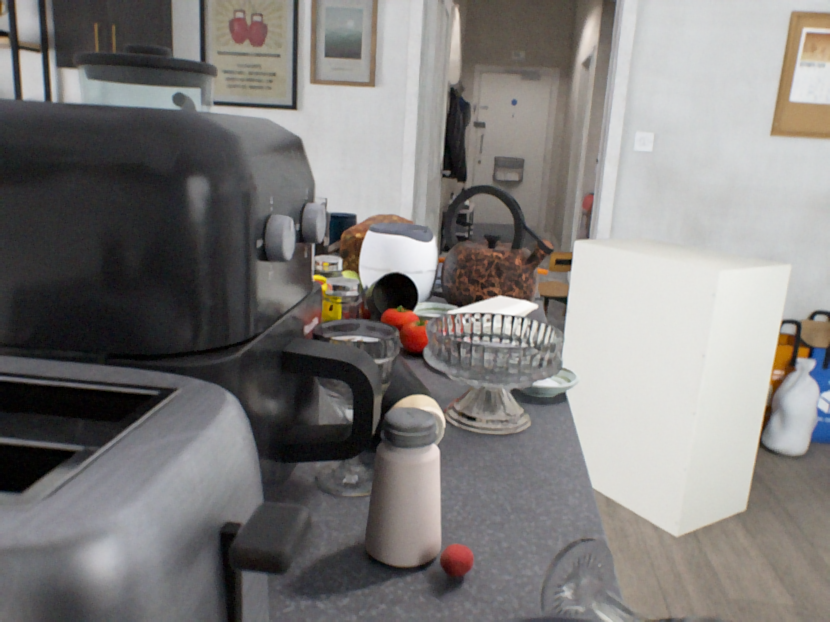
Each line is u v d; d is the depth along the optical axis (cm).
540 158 855.3
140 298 40.1
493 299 109.6
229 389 42.6
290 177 51.7
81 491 21.7
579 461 69.6
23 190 39.0
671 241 323.3
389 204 333.4
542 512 59.6
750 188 314.1
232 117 48.2
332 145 329.8
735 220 318.0
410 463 48.8
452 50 646.1
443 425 67.7
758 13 297.4
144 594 20.8
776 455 295.9
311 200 57.2
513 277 118.3
